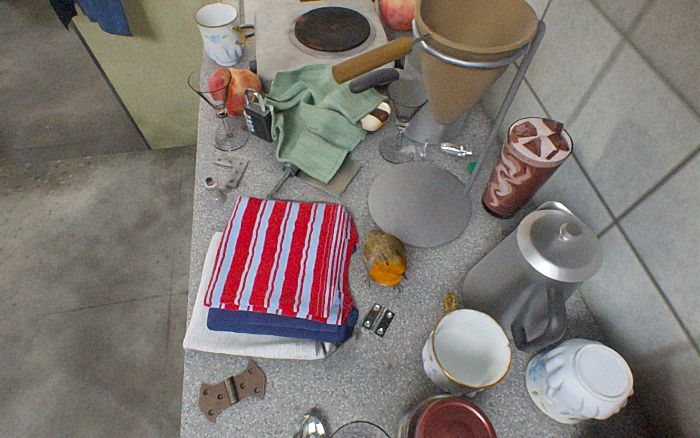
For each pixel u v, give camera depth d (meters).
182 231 1.627
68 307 1.447
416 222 0.599
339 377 0.482
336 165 0.650
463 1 0.399
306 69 0.699
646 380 0.453
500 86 0.684
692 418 0.401
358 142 0.689
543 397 0.447
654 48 0.388
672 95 0.376
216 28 0.727
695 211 0.369
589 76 0.478
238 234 0.553
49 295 1.471
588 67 0.477
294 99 0.699
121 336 1.390
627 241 0.454
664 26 0.375
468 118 0.733
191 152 1.866
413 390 0.475
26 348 1.365
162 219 1.659
